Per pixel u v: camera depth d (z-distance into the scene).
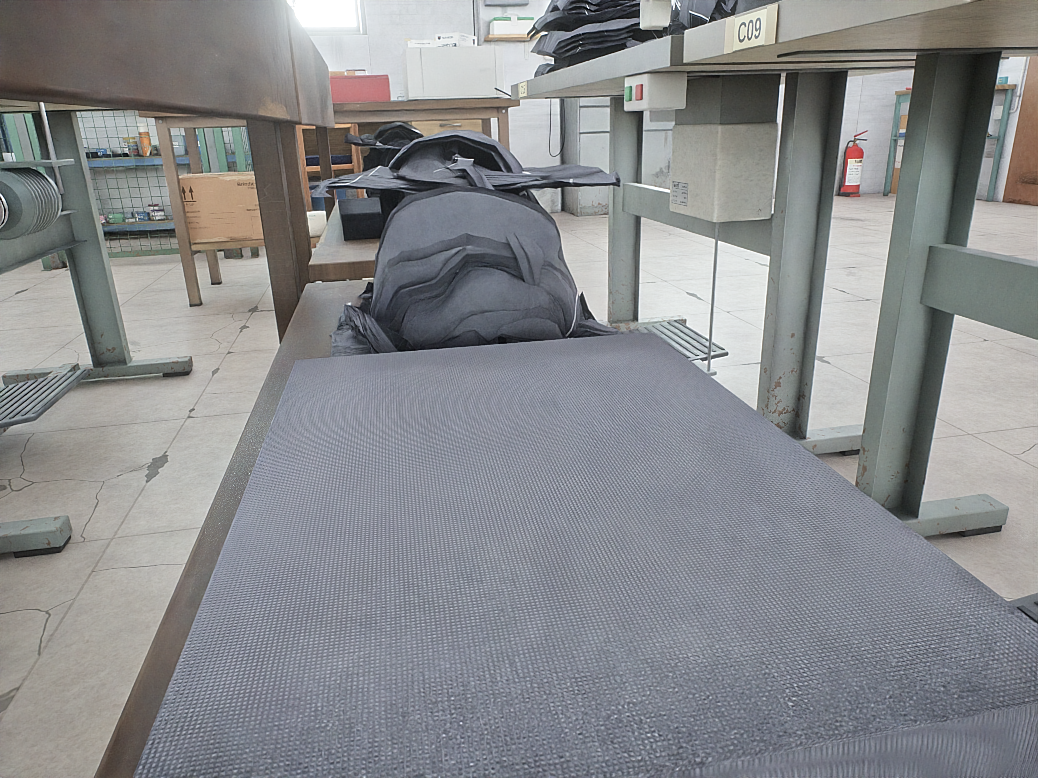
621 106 2.091
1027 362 1.938
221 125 2.705
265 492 0.308
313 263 1.109
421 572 0.249
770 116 1.284
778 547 0.257
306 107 1.139
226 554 0.264
